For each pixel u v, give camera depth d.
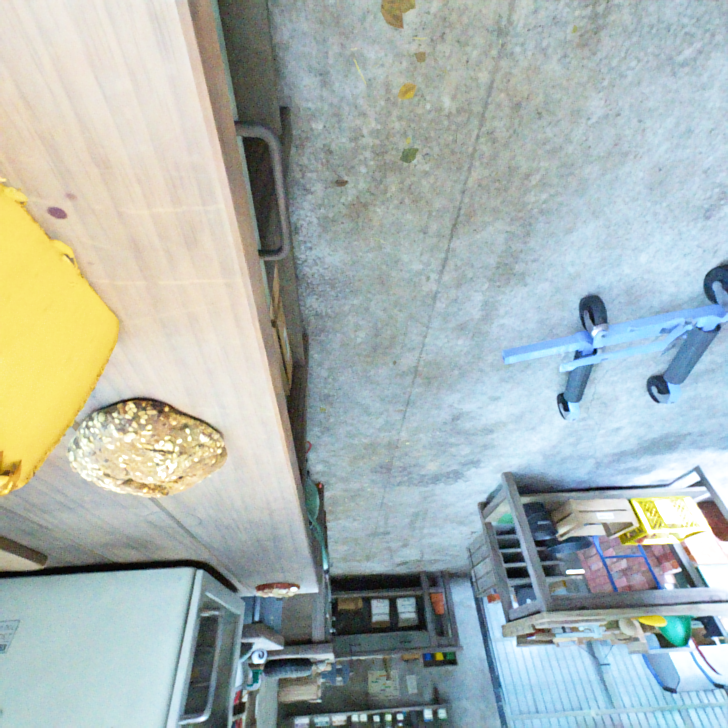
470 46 0.772
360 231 1.079
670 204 1.068
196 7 0.128
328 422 1.875
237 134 0.257
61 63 0.128
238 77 0.666
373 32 0.746
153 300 0.207
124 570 0.609
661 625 2.009
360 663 4.676
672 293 1.332
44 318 0.165
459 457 2.272
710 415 2.040
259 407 0.293
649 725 4.492
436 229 1.087
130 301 0.206
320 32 0.742
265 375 0.263
